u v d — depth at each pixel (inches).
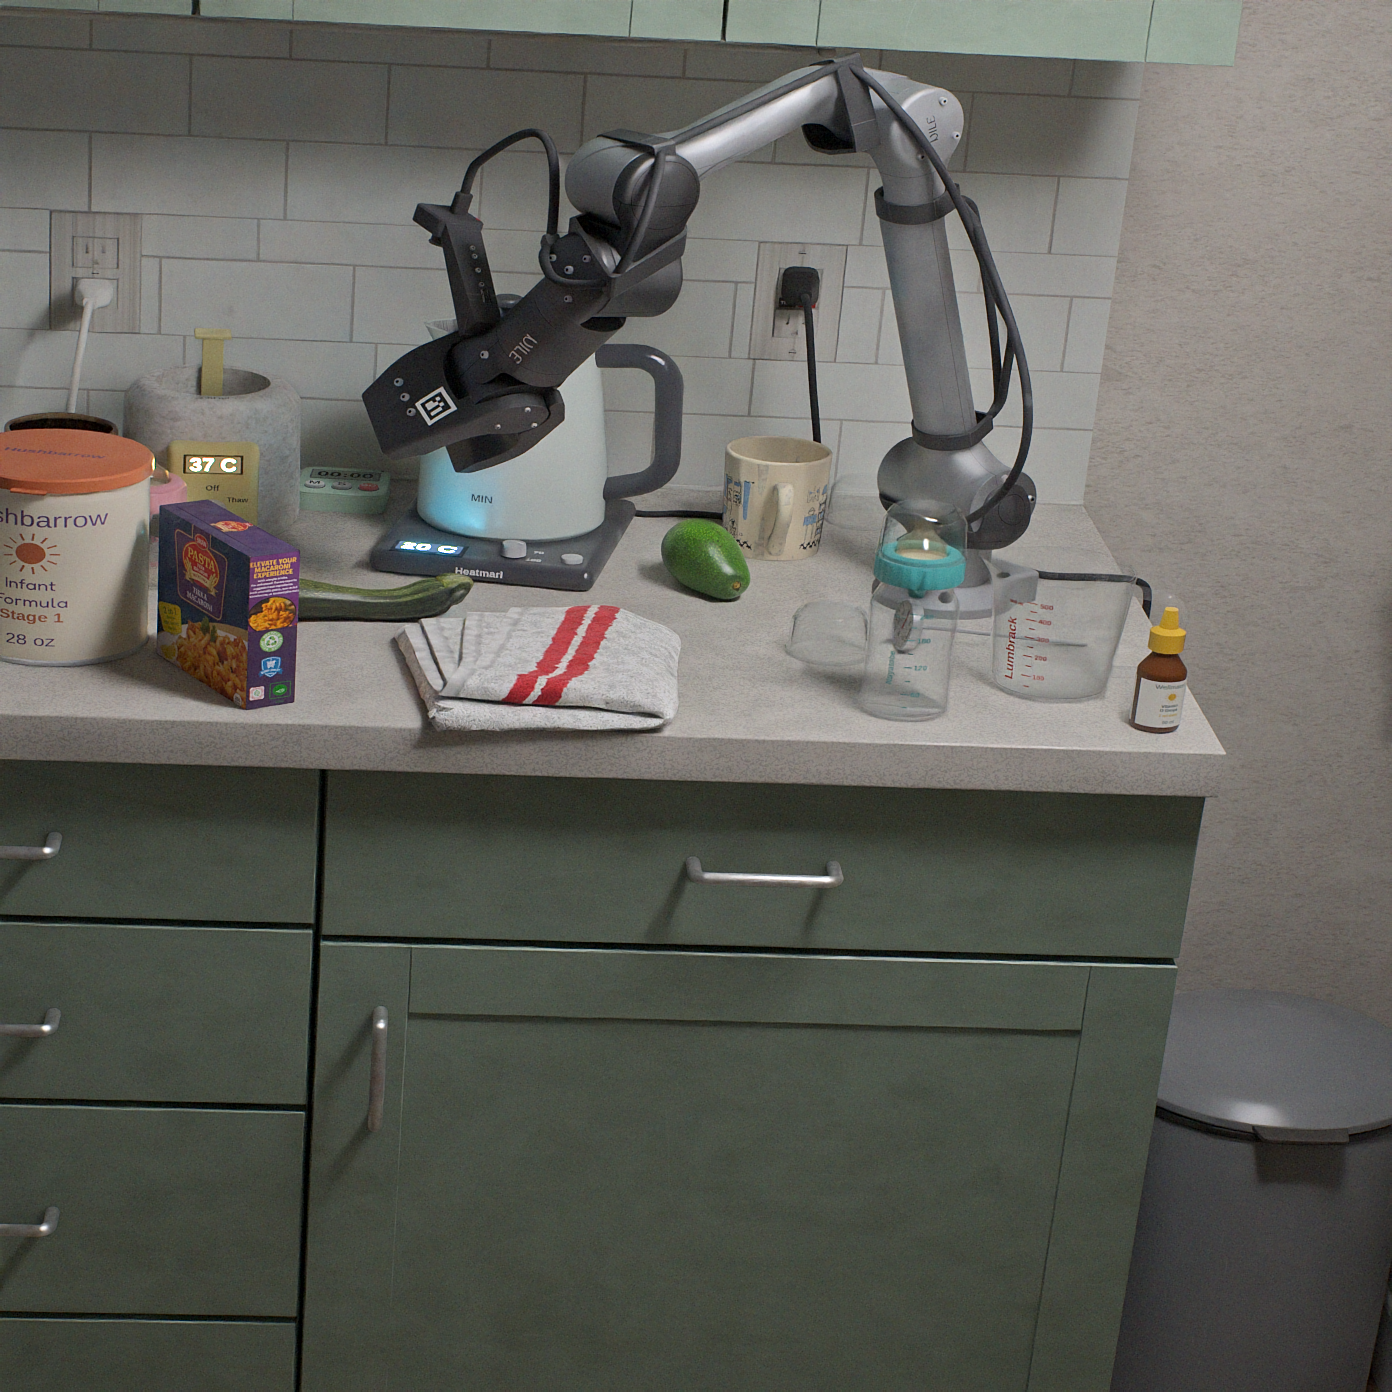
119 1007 100.32
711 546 107.09
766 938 100.60
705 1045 102.03
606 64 111.83
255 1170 102.96
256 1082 101.67
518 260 114.47
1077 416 118.01
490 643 99.44
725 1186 104.18
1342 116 114.18
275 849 98.42
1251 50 113.04
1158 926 101.20
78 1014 100.34
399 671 100.02
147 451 99.27
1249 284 116.50
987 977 101.50
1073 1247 105.76
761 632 105.05
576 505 109.55
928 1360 107.36
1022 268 115.62
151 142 112.05
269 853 98.47
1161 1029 102.61
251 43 110.86
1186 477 119.38
